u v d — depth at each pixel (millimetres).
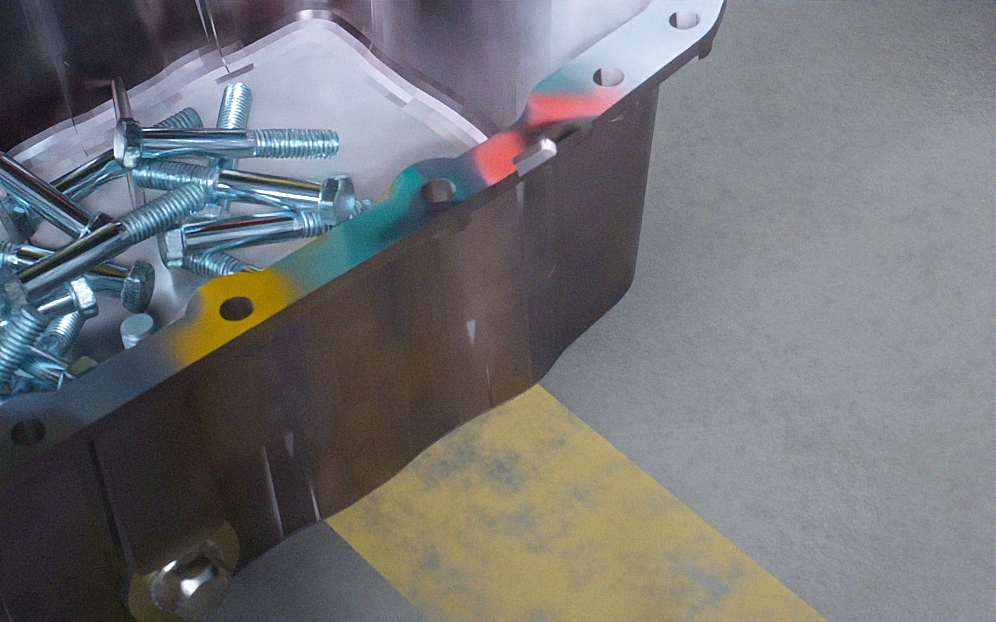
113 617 568
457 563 606
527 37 680
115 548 556
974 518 622
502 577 602
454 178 571
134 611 568
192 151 685
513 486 627
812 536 616
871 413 650
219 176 675
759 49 772
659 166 727
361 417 598
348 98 738
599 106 593
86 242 631
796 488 629
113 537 553
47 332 632
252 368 564
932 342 672
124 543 553
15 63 692
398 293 589
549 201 616
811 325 676
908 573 607
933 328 676
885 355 667
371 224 558
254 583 598
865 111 749
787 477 632
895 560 611
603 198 643
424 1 717
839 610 598
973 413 651
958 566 610
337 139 710
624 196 652
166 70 734
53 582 546
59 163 711
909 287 689
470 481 627
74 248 628
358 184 707
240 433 573
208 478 559
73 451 506
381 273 574
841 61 768
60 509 535
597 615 594
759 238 703
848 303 683
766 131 741
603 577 604
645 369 661
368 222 558
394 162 715
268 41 755
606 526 617
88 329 657
